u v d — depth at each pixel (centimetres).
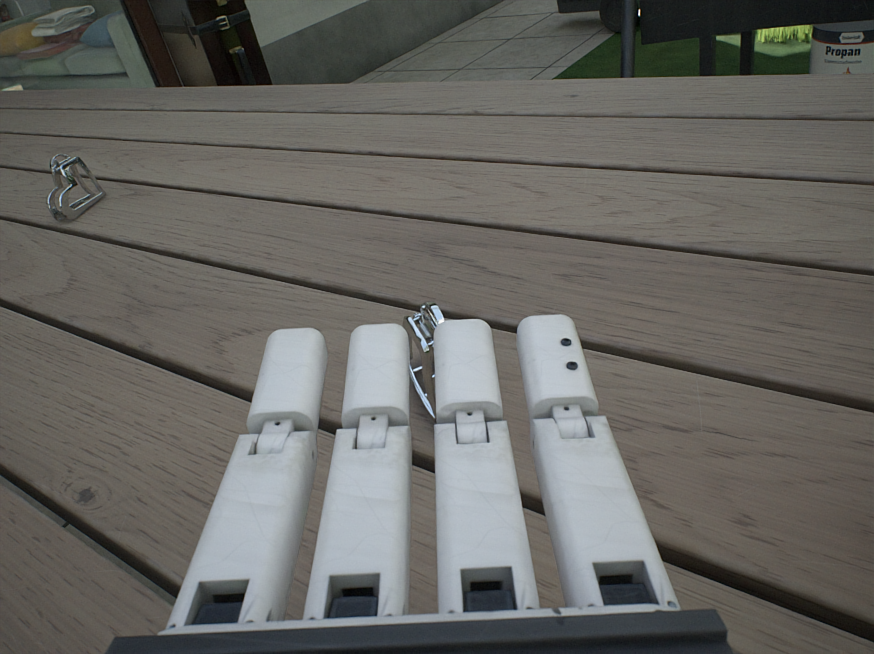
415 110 65.4
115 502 29.1
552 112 57.1
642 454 25.2
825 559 20.5
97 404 35.6
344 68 376.9
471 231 42.6
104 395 36.1
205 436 31.5
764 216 36.8
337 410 31.0
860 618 19.1
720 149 44.6
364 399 14.5
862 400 25.4
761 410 25.8
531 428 14.3
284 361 15.6
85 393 36.7
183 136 75.5
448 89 68.8
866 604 19.2
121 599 24.8
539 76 317.4
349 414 14.5
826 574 20.1
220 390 36.1
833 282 31.0
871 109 44.8
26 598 25.8
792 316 29.7
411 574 23.1
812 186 38.4
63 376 38.6
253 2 324.6
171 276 46.5
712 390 27.1
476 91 66.2
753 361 28.0
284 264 44.3
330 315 37.9
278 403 14.6
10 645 24.2
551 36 373.1
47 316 46.0
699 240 36.3
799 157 41.5
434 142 57.1
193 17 253.7
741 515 22.3
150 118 85.9
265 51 334.9
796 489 22.7
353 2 373.2
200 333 39.3
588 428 13.8
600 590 10.4
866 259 31.9
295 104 76.6
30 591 26.1
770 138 44.4
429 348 27.0
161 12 275.4
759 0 100.5
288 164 60.3
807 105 47.4
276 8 335.3
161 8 273.2
